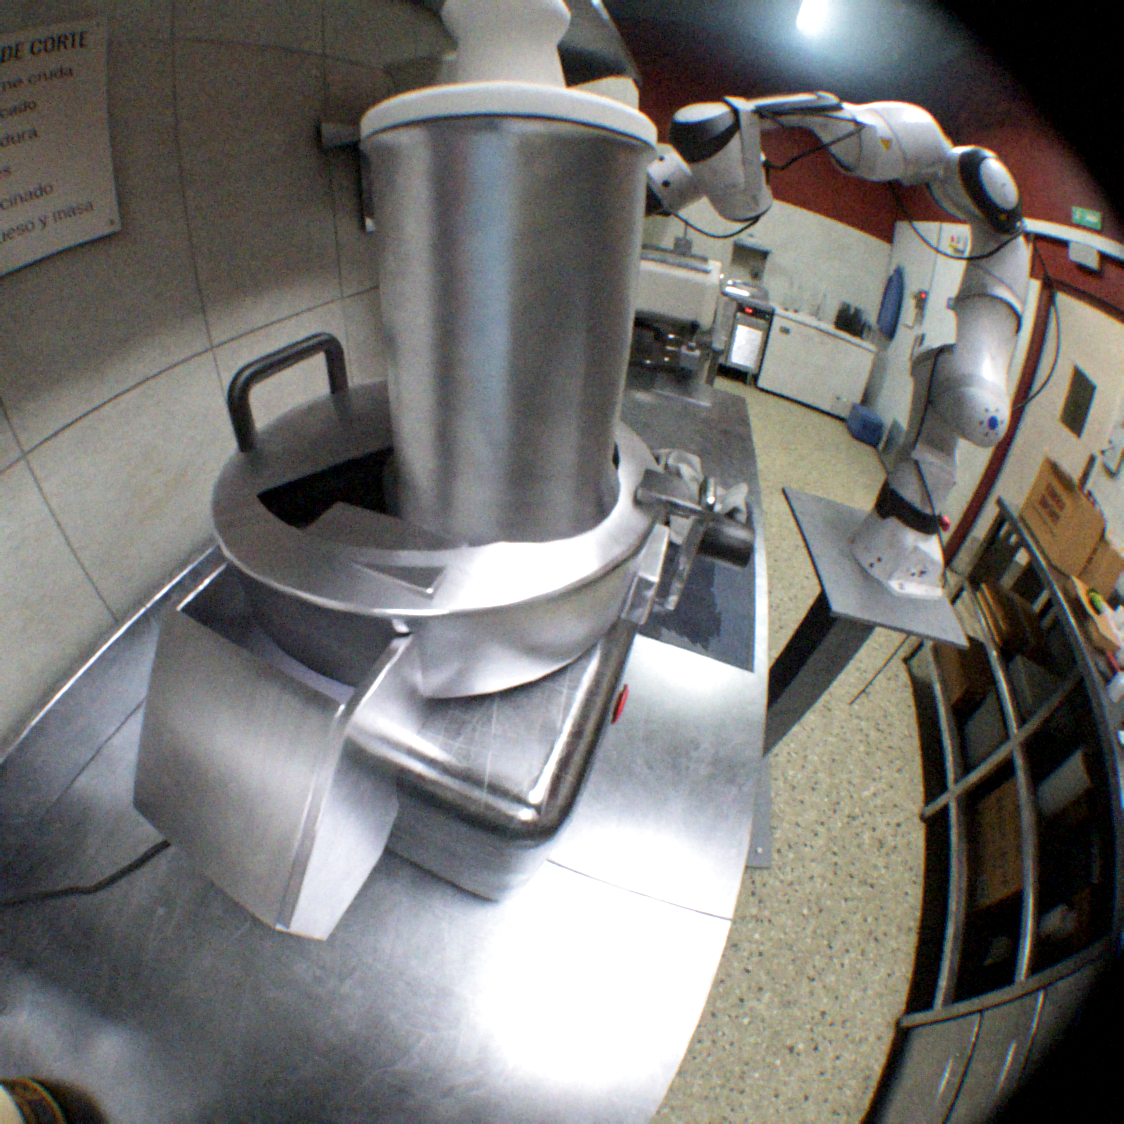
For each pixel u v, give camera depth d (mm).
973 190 140
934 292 1735
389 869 373
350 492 283
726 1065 611
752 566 642
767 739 927
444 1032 264
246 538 203
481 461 172
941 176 181
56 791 388
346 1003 281
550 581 180
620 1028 253
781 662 854
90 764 429
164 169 296
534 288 126
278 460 245
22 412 291
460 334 141
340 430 268
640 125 91
